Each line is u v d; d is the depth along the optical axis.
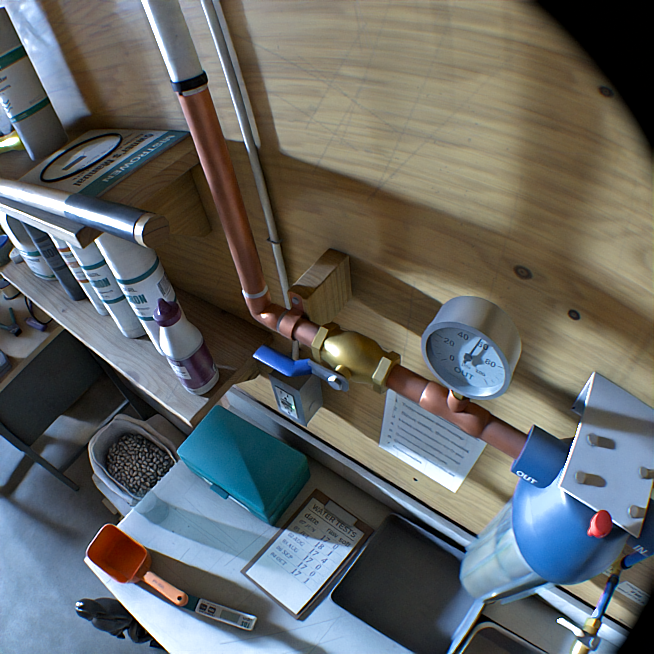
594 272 0.211
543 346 0.294
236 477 0.807
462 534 0.635
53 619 1.610
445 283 0.340
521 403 0.359
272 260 0.511
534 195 0.215
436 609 0.628
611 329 0.223
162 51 0.227
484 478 0.497
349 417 0.670
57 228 0.374
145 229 0.284
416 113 0.240
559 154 0.178
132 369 0.685
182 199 0.495
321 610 0.698
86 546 1.801
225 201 0.323
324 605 0.702
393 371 0.341
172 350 0.546
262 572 0.769
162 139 0.427
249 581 0.769
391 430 0.599
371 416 0.615
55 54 0.448
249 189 0.439
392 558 0.715
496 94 0.183
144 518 0.906
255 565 0.781
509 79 0.168
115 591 0.816
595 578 0.408
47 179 0.458
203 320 0.707
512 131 0.195
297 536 0.795
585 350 0.257
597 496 0.207
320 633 0.671
